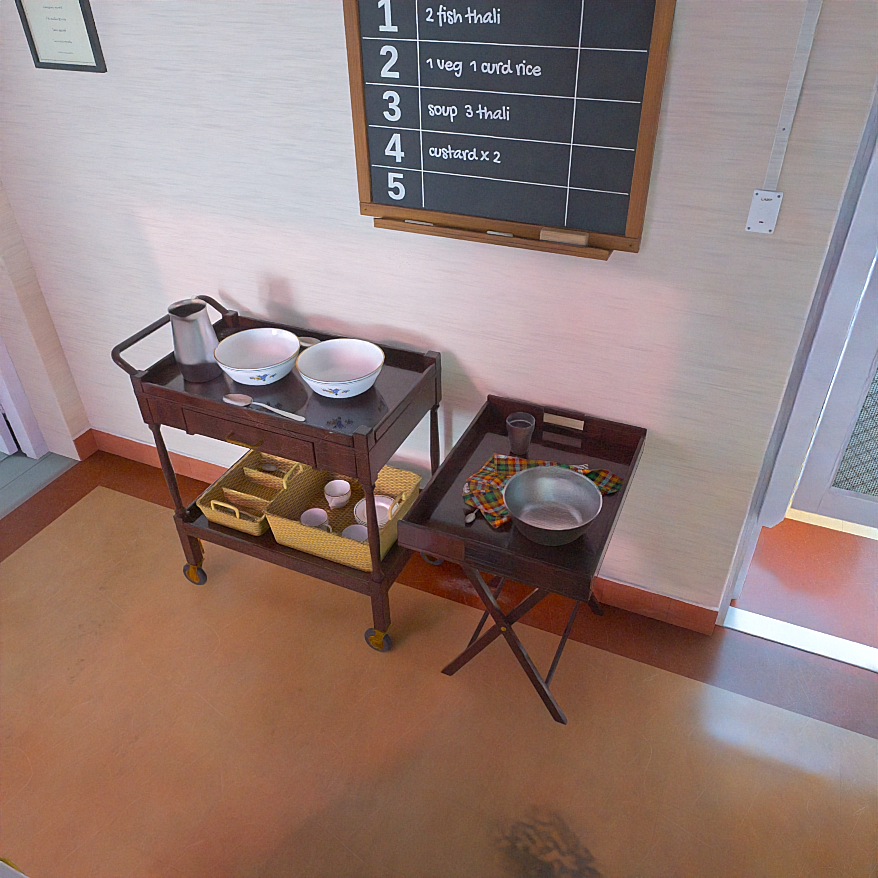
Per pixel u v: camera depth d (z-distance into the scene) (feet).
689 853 5.649
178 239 7.378
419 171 5.861
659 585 7.274
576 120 5.163
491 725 6.560
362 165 6.002
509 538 5.466
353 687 6.906
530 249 5.667
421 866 5.609
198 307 6.472
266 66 5.953
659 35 4.648
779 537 8.419
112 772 6.268
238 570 8.157
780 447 5.980
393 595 7.819
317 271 6.881
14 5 6.639
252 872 5.596
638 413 6.301
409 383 6.479
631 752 6.328
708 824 5.823
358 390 6.162
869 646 7.175
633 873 5.540
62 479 9.527
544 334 6.255
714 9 4.519
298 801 6.034
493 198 5.730
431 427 7.038
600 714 6.629
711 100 4.793
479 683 6.916
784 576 7.935
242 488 7.890
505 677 6.964
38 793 6.130
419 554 8.306
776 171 4.837
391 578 6.756
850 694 6.747
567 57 4.965
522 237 5.782
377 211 6.179
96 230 7.787
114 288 8.172
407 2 5.194
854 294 5.087
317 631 7.449
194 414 6.318
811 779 6.105
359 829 5.842
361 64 5.560
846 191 4.877
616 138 5.119
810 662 7.037
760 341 5.528
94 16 6.358
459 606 7.680
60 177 7.578
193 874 5.592
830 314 5.223
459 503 5.796
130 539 8.592
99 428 9.789
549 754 6.327
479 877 5.538
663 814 5.894
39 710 6.769
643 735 6.454
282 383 6.519
